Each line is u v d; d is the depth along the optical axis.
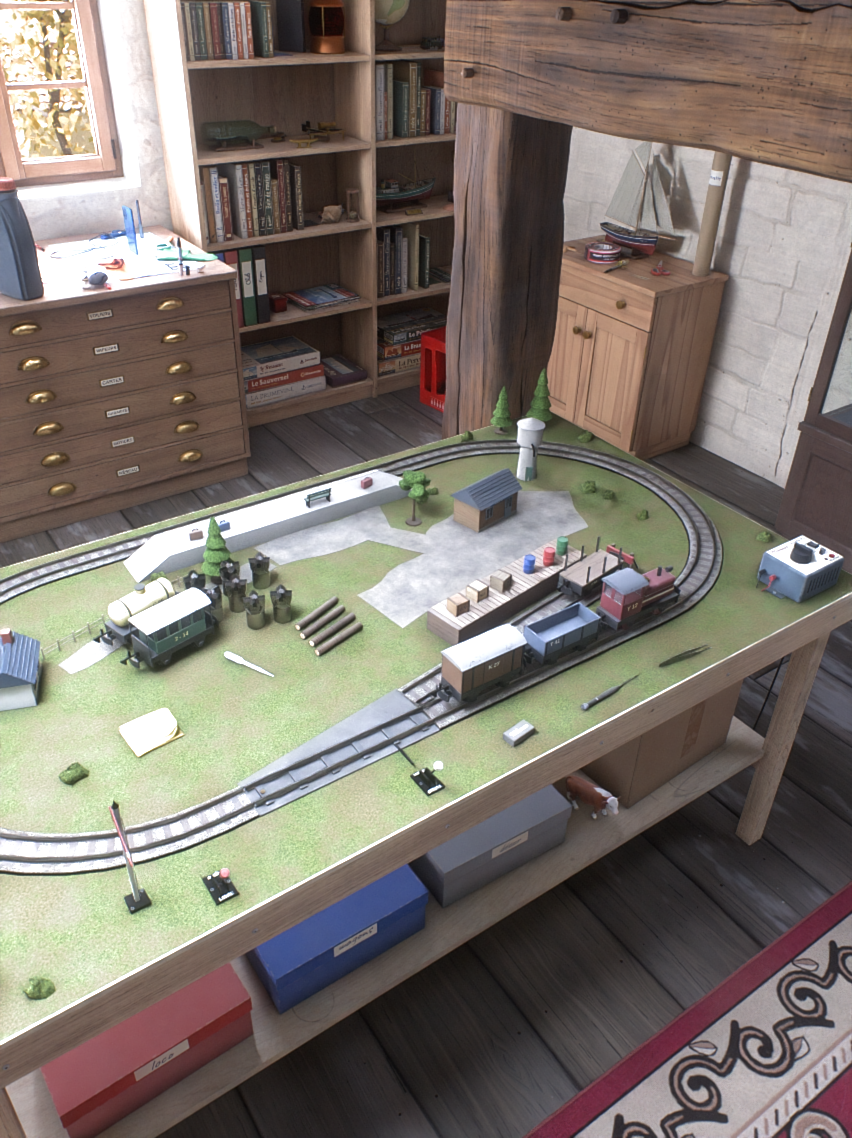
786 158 1.527
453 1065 1.835
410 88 3.887
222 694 1.567
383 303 4.270
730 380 3.889
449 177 4.494
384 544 1.968
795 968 2.019
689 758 2.084
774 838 2.320
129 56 3.476
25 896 1.233
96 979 1.137
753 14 1.500
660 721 1.644
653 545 1.989
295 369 4.193
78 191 3.618
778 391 3.713
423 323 4.552
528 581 1.787
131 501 3.577
